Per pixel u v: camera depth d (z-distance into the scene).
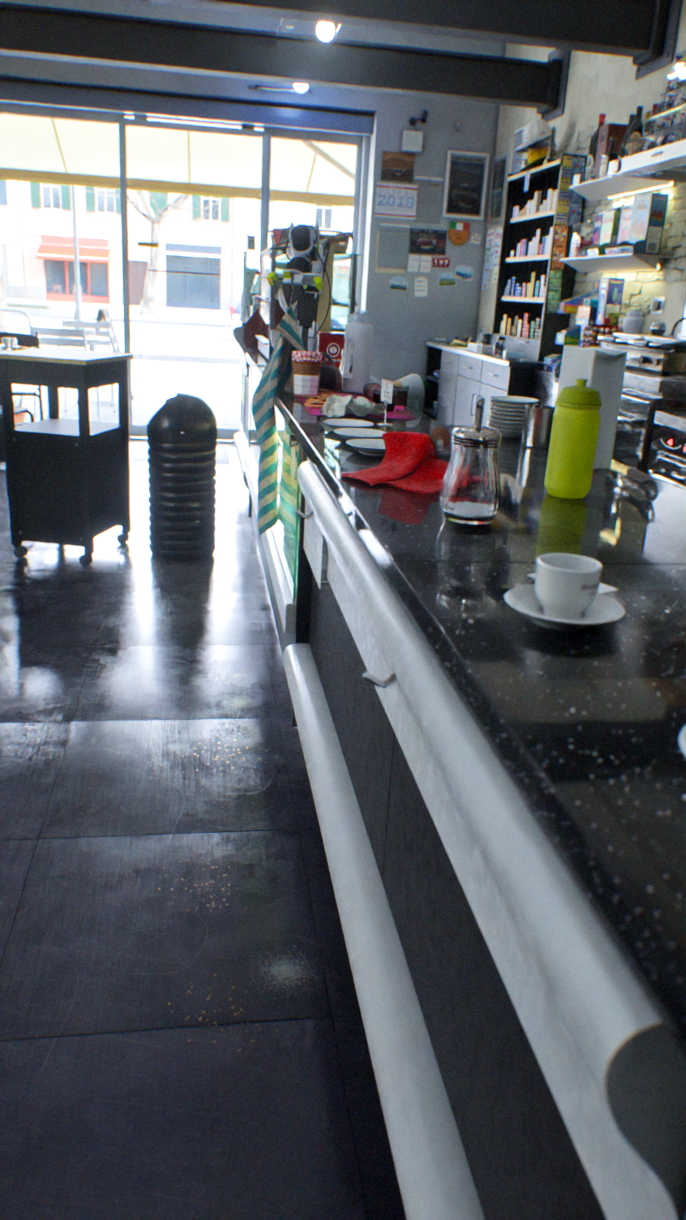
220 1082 1.465
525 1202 0.794
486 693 0.707
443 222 7.069
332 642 1.952
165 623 3.432
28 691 2.802
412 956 1.215
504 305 6.385
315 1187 1.303
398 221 7.015
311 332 2.903
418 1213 0.923
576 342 5.043
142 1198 1.272
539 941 0.533
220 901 1.897
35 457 3.941
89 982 1.657
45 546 4.316
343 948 1.783
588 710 0.687
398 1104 1.041
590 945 0.496
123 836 2.099
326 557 1.941
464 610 0.893
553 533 1.220
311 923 1.848
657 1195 0.526
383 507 1.310
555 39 4.323
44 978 1.659
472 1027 0.949
